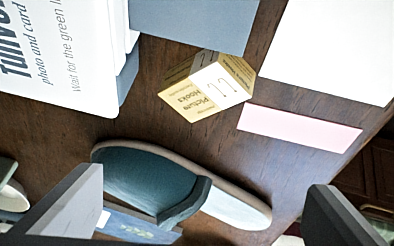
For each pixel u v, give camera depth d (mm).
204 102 298
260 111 334
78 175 111
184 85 287
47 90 269
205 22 235
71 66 241
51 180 574
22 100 410
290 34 261
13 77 265
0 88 280
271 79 301
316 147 359
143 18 243
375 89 284
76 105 276
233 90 279
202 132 383
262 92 316
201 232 613
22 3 208
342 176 1178
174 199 406
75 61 237
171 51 301
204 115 311
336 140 343
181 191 407
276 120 339
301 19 250
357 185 1165
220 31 238
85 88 257
